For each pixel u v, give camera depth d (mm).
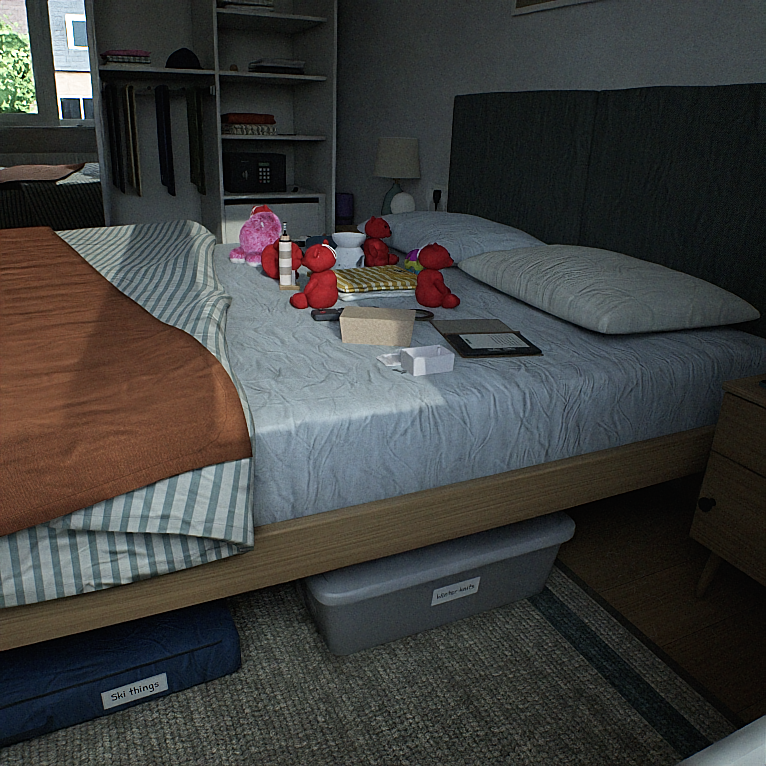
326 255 1515
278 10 3649
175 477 827
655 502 1863
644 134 1781
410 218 2249
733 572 1565
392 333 1317
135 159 3294
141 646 1149
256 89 3753
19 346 1022
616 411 1275
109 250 1862
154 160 3655
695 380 1351
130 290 1427
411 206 2848
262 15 3116
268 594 1438
